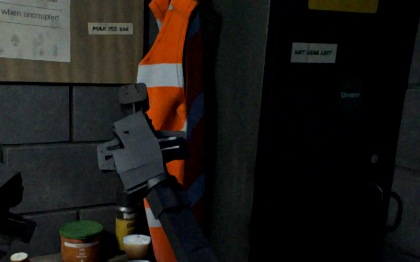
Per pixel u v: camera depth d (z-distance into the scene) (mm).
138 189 608
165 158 773
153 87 1083
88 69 1311
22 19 1210
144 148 627
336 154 1100
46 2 1226
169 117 1079
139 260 1182
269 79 969
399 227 1194
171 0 1057
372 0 1039
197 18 1078
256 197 1025
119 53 1340
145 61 1089
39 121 1297
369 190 1175
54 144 1334
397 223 1198
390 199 1210
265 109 982
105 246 1454
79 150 1365
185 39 1055
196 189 1149
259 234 1052
